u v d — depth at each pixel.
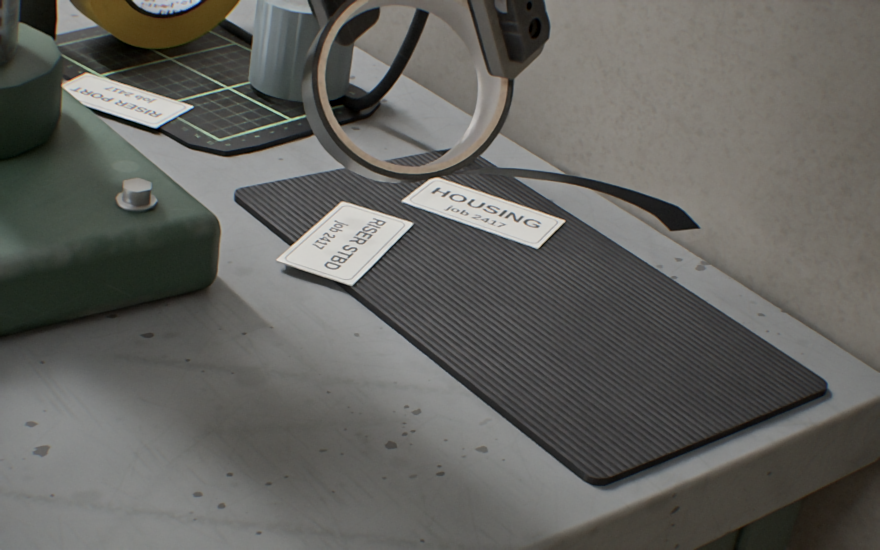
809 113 0.659
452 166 0.459
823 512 0.698
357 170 0.476
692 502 0.556
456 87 0.852
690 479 0.550
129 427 0.527
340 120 0.788
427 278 0.648
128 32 0.823
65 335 0.573
